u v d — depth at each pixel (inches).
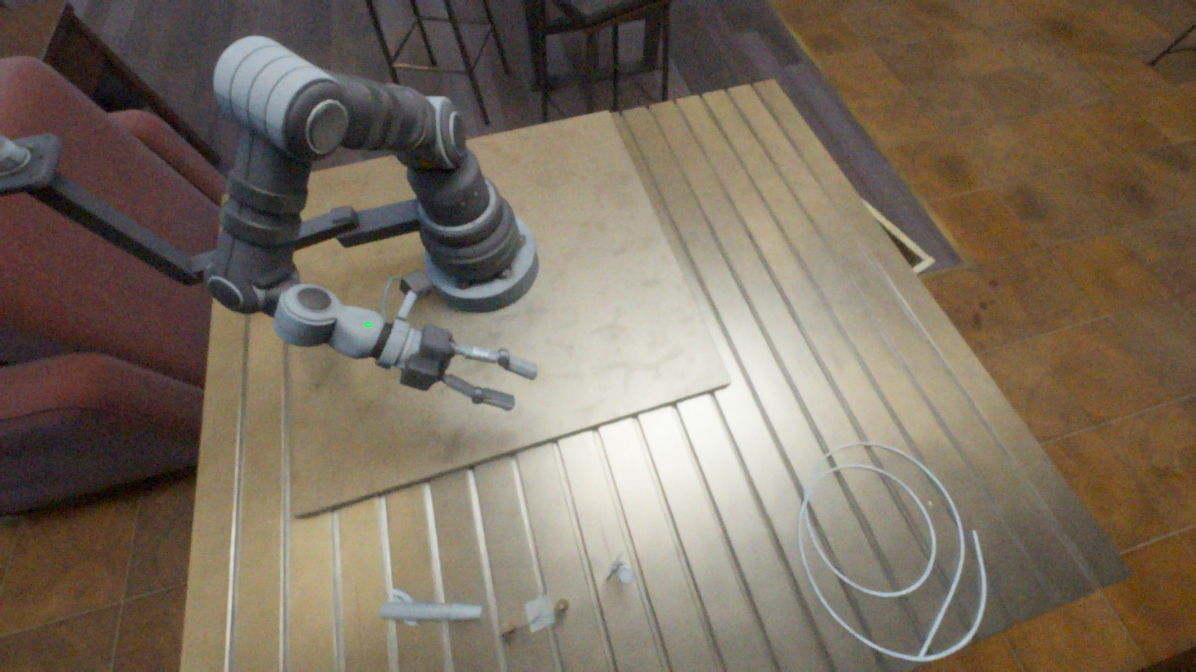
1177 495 49.50
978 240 64.80
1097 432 52.55
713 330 26.04
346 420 22.92
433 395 23.53
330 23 87.12
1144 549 47.11
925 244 64.44
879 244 28.82
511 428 22.79
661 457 22.83
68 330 30.53
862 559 20.84
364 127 13.02
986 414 23.92
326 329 13.68
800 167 31.76
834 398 24.26
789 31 86.73
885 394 24.38
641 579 20.84
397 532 21.23
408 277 16.89
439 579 20.80
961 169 70.95
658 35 76.17
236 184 11.18
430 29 86.39
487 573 20.91
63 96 34.12
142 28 86.02
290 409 23.83
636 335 25.14
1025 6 90.90
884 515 21.68
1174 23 88.60
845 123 75.46
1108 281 61.82
